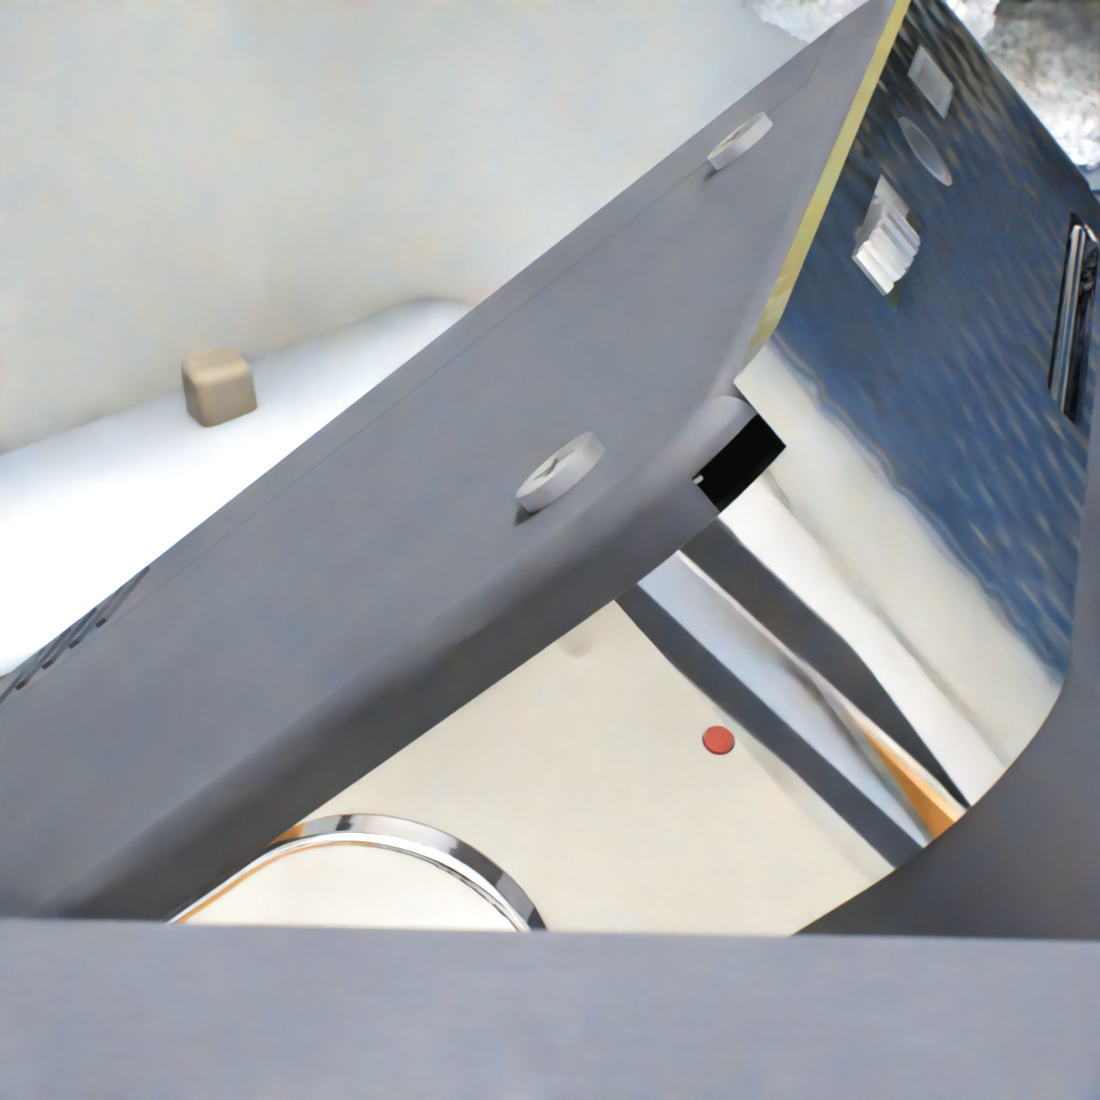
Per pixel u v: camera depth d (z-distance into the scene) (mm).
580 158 500
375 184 484
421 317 482
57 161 456
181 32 456
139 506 440
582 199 504
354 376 466
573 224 505
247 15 459
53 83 450
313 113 472
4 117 448
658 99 501
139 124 459
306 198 479
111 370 477
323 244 484
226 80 463
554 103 492
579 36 489
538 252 504
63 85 451
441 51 478
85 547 431
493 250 500
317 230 482
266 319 486
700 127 508
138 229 467
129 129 459
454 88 482
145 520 435
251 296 482
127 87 456
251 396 461
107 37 450
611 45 492
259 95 467
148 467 452
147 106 459
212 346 483
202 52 459
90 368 475
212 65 460
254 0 459
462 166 490
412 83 478
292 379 470
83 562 427
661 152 507
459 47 479
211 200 471
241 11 459
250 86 465
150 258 471
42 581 424
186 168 466
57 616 413
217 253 476
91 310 470
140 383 480
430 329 477
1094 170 524
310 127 473
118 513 439
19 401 472
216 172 469
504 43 483
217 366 459
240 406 461
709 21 499
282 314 487
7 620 415
